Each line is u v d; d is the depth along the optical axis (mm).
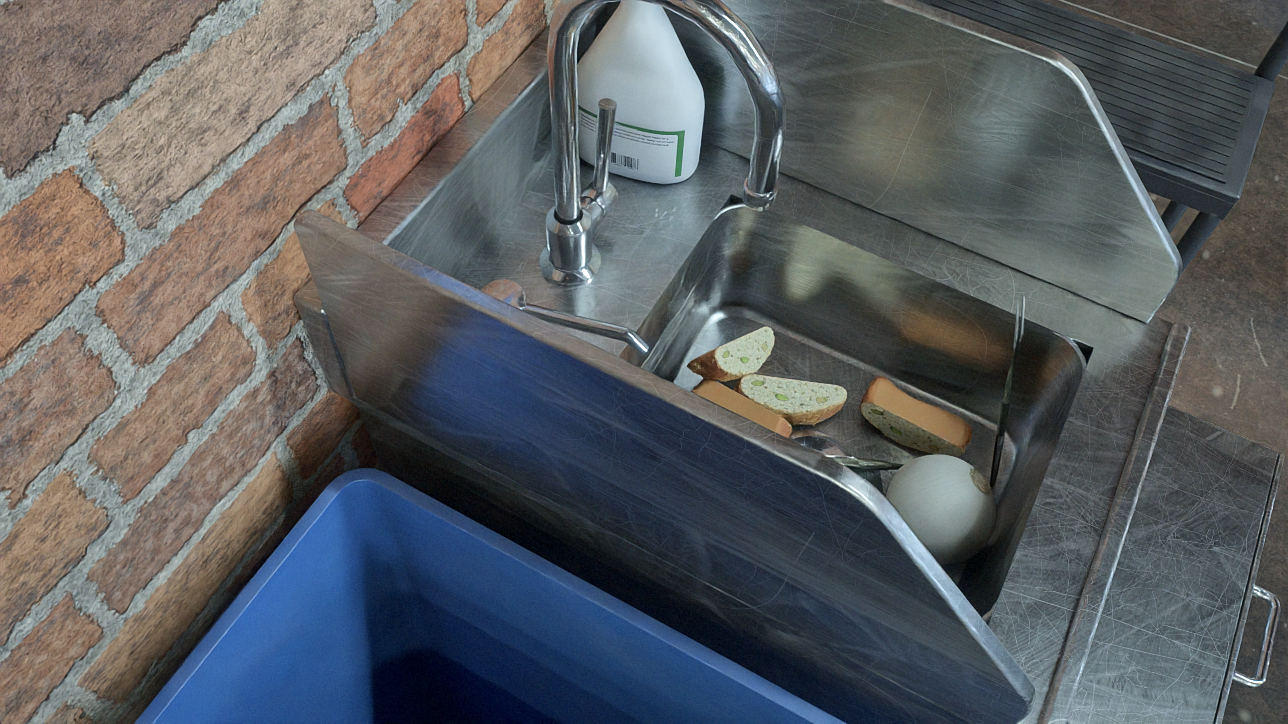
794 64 784
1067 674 642
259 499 741
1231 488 764
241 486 713
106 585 627
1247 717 1398
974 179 779
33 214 467
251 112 564
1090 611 665
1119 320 802
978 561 817
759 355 897
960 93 731
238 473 703
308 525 708
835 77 774
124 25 467
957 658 576
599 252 817
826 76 777
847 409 903
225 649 675
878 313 875
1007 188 771
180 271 568
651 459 582
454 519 714
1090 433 745
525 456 666
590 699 852
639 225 839
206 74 524
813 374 921
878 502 508
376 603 858
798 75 790
